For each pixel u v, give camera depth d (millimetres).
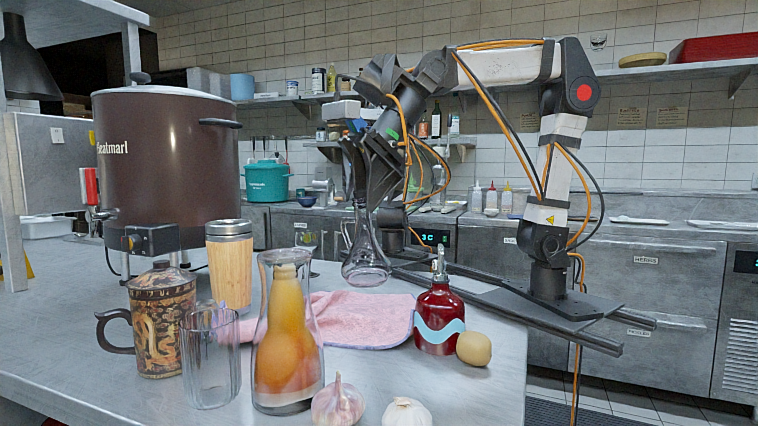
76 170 887
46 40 1187
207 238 678
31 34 1132
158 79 3814
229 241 671
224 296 687
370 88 610
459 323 557
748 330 1627
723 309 1652
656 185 2272
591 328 1859
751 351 1632
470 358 516
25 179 799
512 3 2455
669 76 2069
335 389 397
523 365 532
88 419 443
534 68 633
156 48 3707
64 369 519
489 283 896
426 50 2703
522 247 712
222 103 836
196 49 3515
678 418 1769
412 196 2845
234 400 451
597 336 581
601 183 2381
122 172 754
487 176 2643
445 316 548
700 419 1763
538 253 668
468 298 768
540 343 1960
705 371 1699
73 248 1267
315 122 3120
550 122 666
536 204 667
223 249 670
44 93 985
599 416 1773
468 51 615
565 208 666
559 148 639
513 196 2209
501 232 1970
